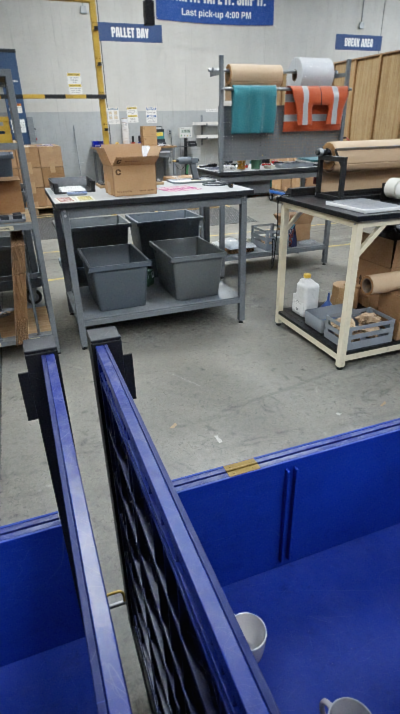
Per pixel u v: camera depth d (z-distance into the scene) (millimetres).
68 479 475
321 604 1114
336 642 1033
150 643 830
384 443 1154
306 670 981
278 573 1193
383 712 909
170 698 695
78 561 385
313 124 3893
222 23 8850
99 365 760
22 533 883
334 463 1117
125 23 8305
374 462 1172
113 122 8900
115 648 321
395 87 6563
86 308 3046
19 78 7721
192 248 3528
